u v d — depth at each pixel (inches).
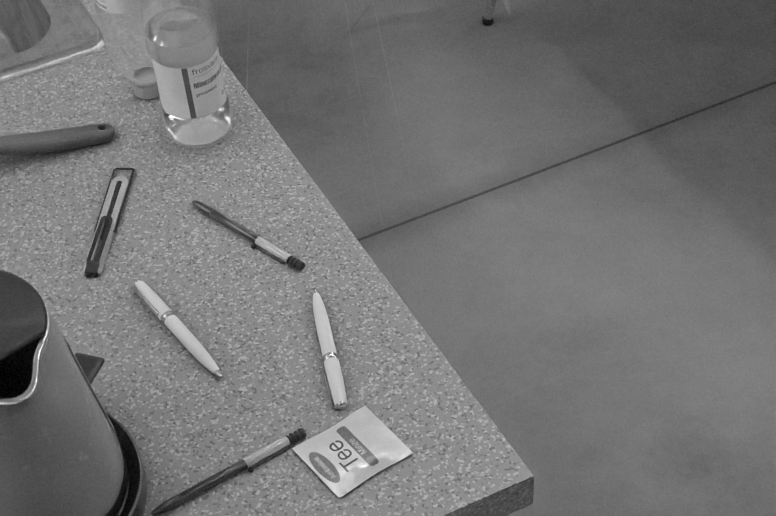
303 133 111.73
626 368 95.14
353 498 46.74
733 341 96.20
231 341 51.34
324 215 55.25
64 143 57.84
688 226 103.29
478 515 47.11
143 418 49.28
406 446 47.88
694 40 116.80
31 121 59.64
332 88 115.05
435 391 49.44
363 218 105.38
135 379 50.42
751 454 90.21
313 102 114.05
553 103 112.62
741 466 89.66
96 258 53.83
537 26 118.93
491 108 112.58
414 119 112.17
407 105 113.28
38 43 62.87
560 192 106.16
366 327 51.47
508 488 46.81
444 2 121.62
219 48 119.04
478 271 101.42
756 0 119.79
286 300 52.50
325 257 53.81
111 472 45.06
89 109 59.96
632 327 97.41
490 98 113.36
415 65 116.42
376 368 50.22
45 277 53.82
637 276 100.39
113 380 50.44
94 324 52.18
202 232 54.97
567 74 114.80
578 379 94.73
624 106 111.99
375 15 120.91
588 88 113.58
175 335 51.35
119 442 47.18
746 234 102.51
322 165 109.27
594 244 102.58
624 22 118.73
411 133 111.13
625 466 90.08
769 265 100.48
